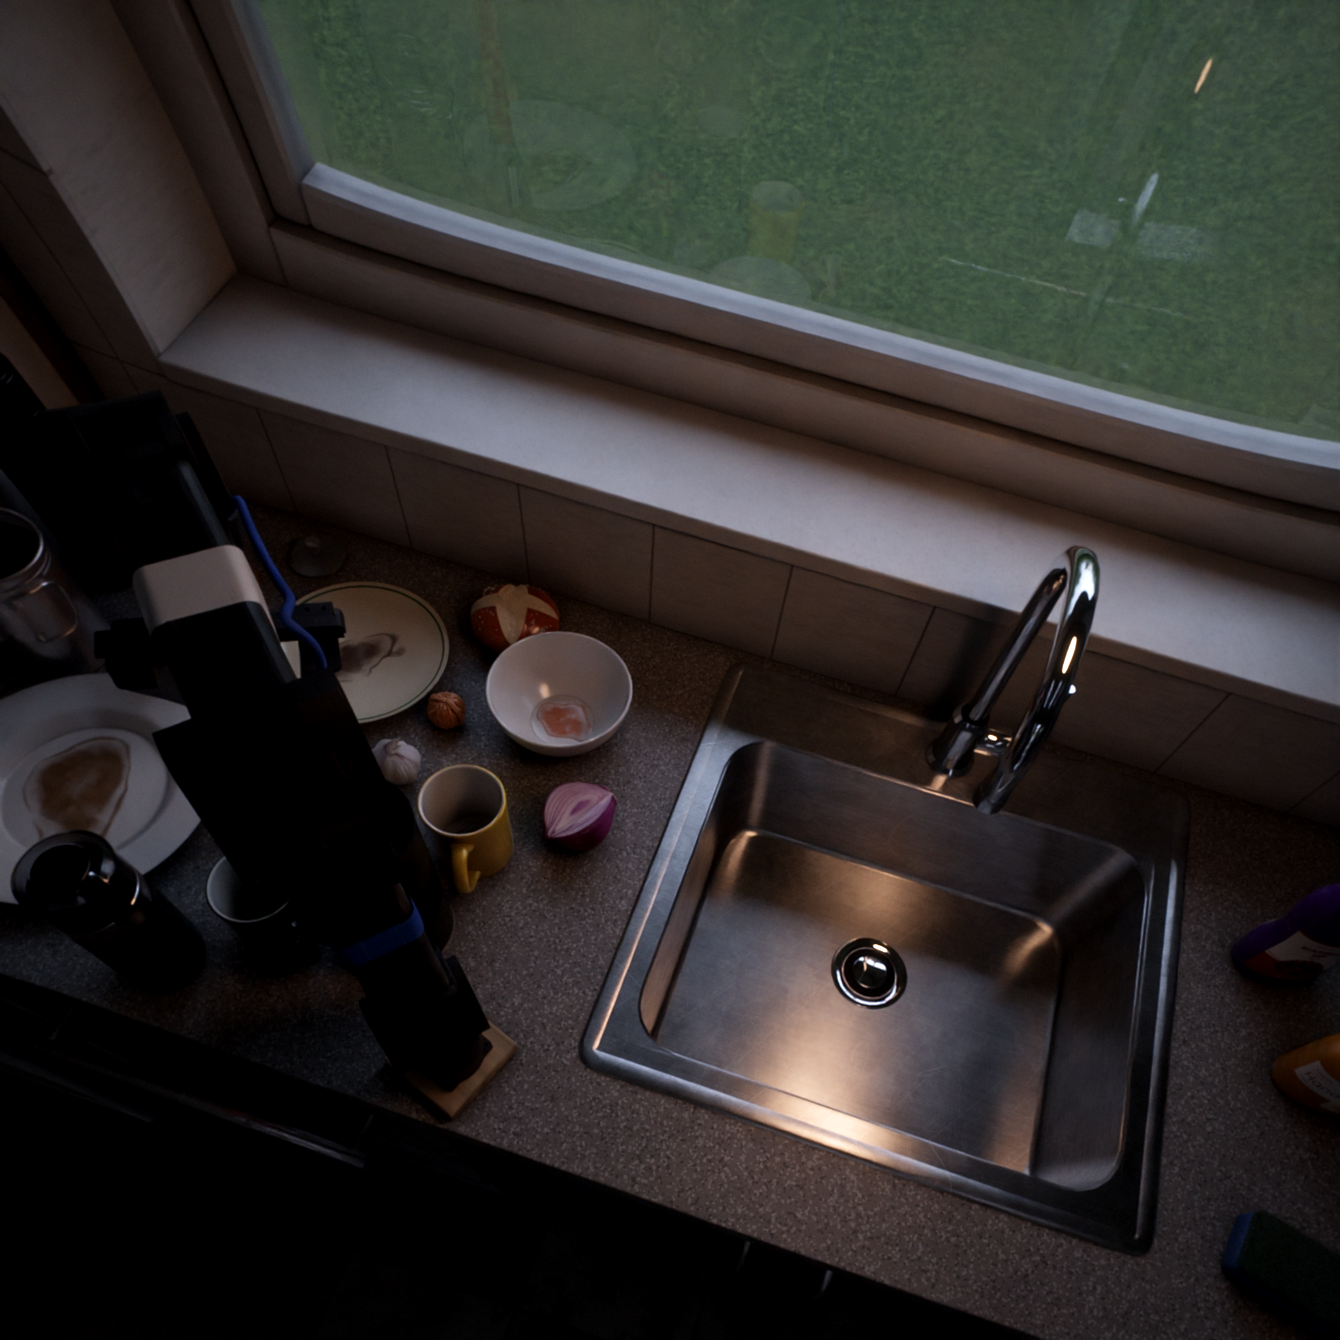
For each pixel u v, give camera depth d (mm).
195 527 484
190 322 998
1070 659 647
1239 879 978
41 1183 1591
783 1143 819
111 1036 1263
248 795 469
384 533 1092
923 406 938
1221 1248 806
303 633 524
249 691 437
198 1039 823
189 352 973
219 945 864
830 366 932
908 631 964
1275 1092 874
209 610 459
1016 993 1084
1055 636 656
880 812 1055
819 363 933
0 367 860
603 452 953
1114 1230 803
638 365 980
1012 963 1101
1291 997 920
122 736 950
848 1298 1356
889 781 1006
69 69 868
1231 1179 834
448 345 1012
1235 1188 830
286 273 1021
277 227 987
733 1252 1111
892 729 1032
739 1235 797
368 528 1093
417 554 1099
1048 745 1040
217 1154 1631
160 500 492
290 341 995
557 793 900
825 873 1138
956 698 1027
